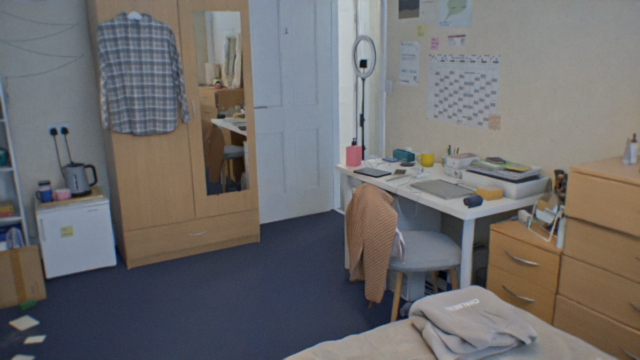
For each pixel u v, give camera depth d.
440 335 1.515
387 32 3.729
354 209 2.642
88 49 3.726
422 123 3.532
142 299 3.206
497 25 2.861
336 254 3.838
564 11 2.498
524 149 2.818
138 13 3.303
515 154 2.877
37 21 3.537
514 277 2.448
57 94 3.691
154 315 3.012
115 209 3.815
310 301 3.142
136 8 3.291
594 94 2.424
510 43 2.801
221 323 2.911
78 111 3.781
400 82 3.675
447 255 2.622
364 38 3.517
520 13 2.719
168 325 2.901
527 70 2.730
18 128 3.619
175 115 3.491
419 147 3.595
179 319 2.962
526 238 2.352
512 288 2.468
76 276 3.547
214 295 3.240
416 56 3.487
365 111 6.210
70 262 3.508
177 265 3.696
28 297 3.184
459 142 3.246
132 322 2.939
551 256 2.248
